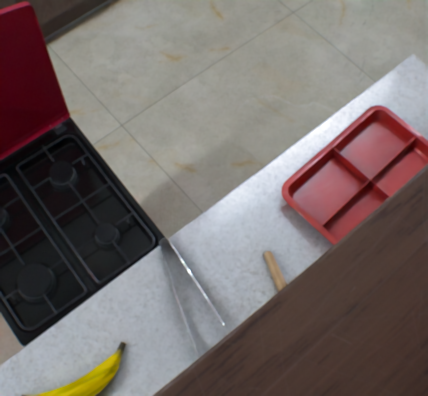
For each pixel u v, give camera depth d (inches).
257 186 42.69
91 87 87.57
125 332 38.17
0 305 49.82
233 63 89.57
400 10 94.73
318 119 85.45
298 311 9.39
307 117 85.58
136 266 40.08
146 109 85.95
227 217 41.65
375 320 9.33
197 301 39.09
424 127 44.95
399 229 9.99
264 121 85.22
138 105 86.23
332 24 93.13
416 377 8.94
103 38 91.55
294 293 9.51
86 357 37.45
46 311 50.85
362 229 9.99
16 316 50.21
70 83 87.88
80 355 37.49
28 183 54.82
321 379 8.93
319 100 86.86
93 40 91.38
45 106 54.68
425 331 9.25
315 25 92.98
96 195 55.59
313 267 9.71
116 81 88.04
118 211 54.92
